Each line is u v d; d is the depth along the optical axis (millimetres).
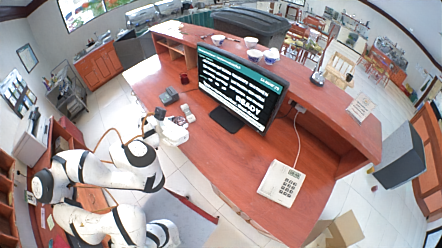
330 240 768
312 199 554
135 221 285
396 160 739
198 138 798
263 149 748
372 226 703
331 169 637
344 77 1265
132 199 1192
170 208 611
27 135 391
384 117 1767
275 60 636
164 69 1243
